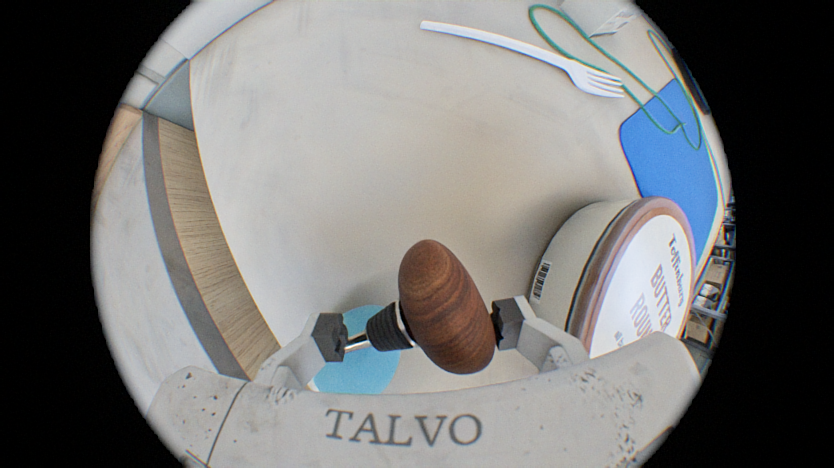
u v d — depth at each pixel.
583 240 0.148
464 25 0.175
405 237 0.185
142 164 0.160
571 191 0.192
